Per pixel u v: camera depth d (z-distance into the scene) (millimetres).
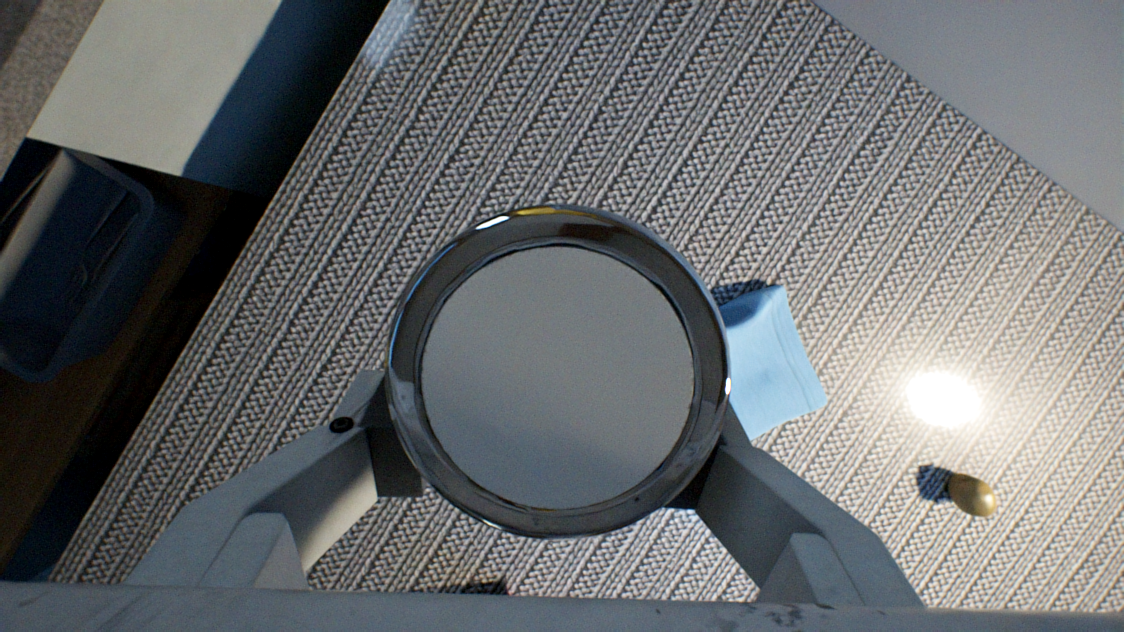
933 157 555
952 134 554
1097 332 586
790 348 564
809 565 59
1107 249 576
